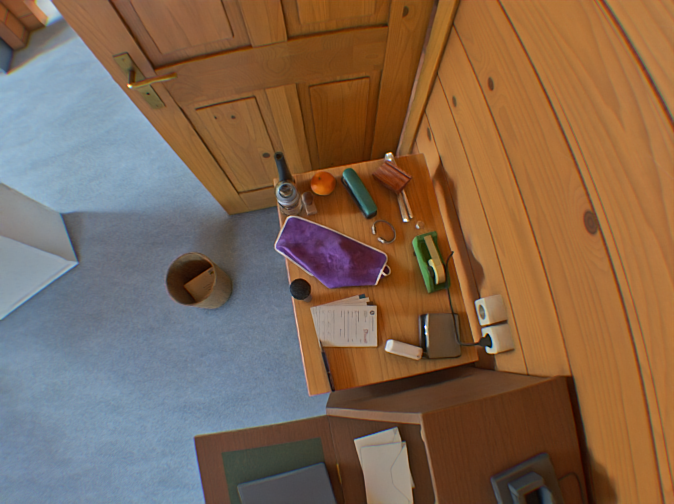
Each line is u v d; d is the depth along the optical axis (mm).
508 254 757
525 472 528
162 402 1604
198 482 1518
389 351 845
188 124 1063
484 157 778
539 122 552
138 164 1896
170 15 693
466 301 1070
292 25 806
